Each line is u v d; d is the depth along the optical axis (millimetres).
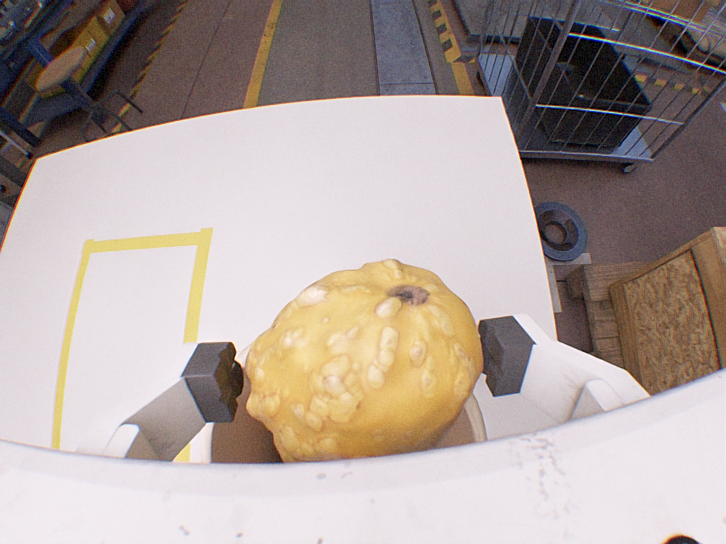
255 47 1853
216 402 78
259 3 2082
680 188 1338
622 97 1139
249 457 300
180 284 533
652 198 1326
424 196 557
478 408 222
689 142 1439
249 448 307
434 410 68
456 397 69
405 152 590
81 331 517
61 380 486
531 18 1182
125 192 614
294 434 73
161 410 68
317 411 68
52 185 654
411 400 66
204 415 80
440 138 597
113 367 491
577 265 1244
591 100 1000
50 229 606
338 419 66
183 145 642
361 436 69
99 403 471
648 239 1258
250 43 1877
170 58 1927
